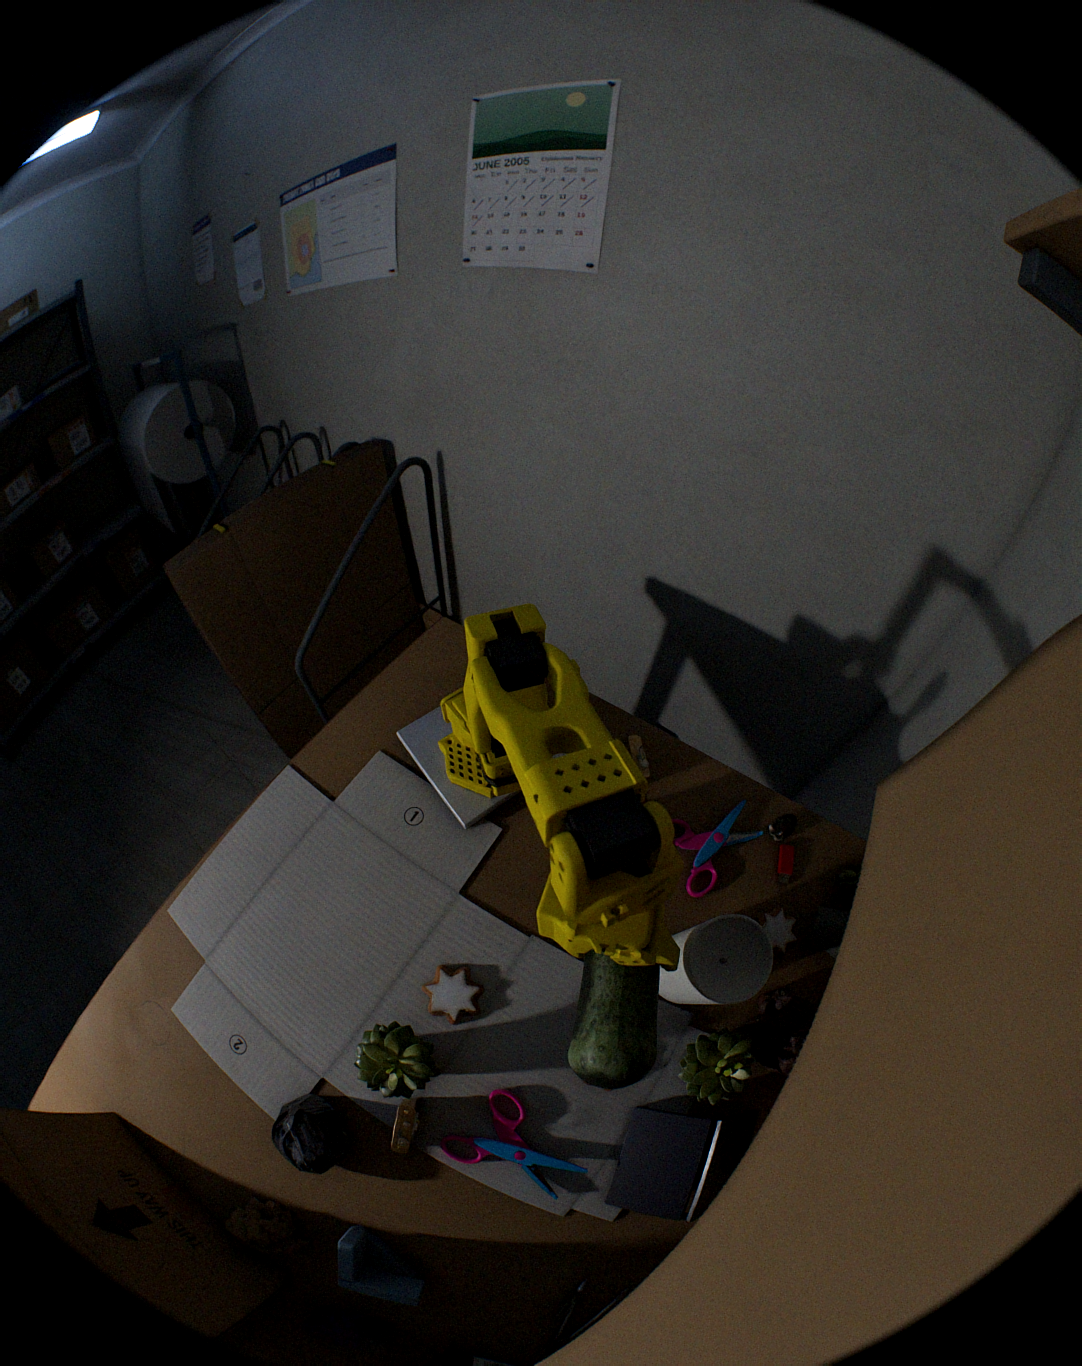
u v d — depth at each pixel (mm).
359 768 506
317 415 1158
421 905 414
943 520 513
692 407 656
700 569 878
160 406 919
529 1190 235
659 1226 202
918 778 150
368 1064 268
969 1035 53
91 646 1697
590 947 224
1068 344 170
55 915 874
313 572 1060
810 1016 318
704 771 531
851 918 143
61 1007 661
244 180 519
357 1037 322
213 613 844
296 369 1053
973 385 344
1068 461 269
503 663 276
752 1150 88
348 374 981
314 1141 225
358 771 504
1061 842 58
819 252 352
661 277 510
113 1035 243
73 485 1335
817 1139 70
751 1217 58
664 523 853
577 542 1010
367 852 443
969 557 514
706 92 196
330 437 1201
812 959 386
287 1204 180
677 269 487
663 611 1008
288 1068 287
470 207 520
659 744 552
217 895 386
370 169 480
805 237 345
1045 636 319
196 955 341
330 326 879
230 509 2032
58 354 828
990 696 119
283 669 1099
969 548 506
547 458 891
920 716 618
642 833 184
